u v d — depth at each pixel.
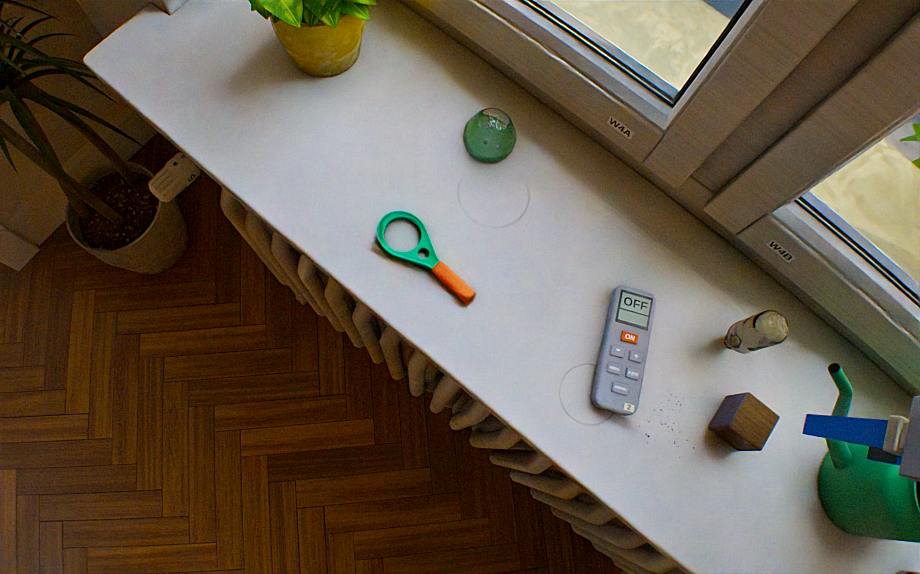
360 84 0.730
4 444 1.325
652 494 0.611
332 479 1.370
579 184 0.712
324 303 1.023
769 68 0.455
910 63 0.362
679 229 0.704
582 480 0.611
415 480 1.384
